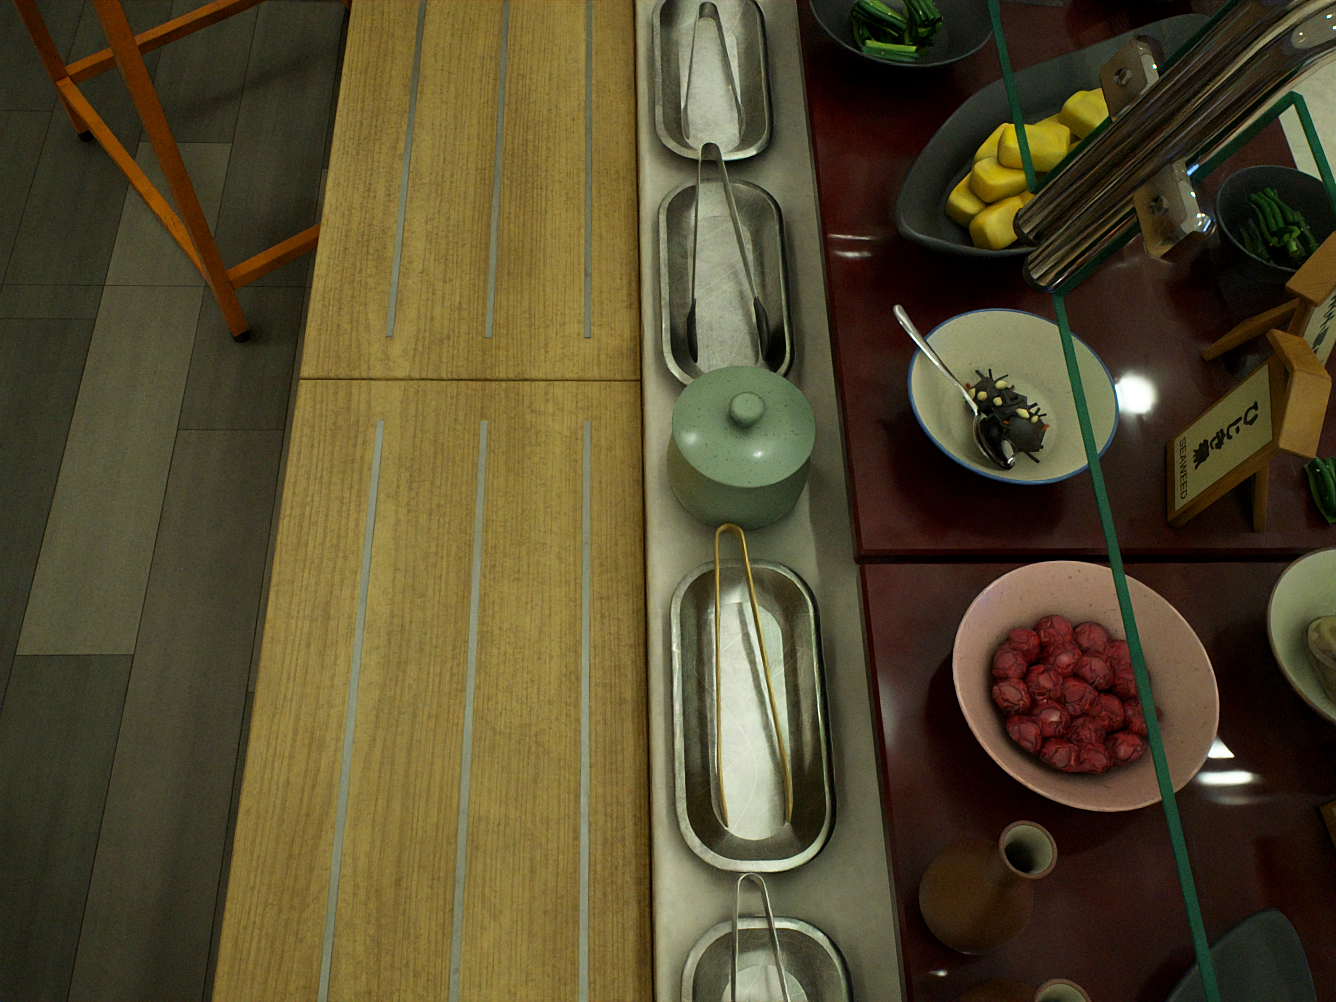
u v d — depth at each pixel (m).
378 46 1.191
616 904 0.817
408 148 1.128
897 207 0.873
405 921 0.806
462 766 0.856
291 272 1.999
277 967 0.789
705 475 0.826
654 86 1.084
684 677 0.825
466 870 0.824
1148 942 0.699
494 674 0.890
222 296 1.829
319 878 0.817
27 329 1.923
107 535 1.760
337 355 1.017
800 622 0.853
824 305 1.001
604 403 1.006
